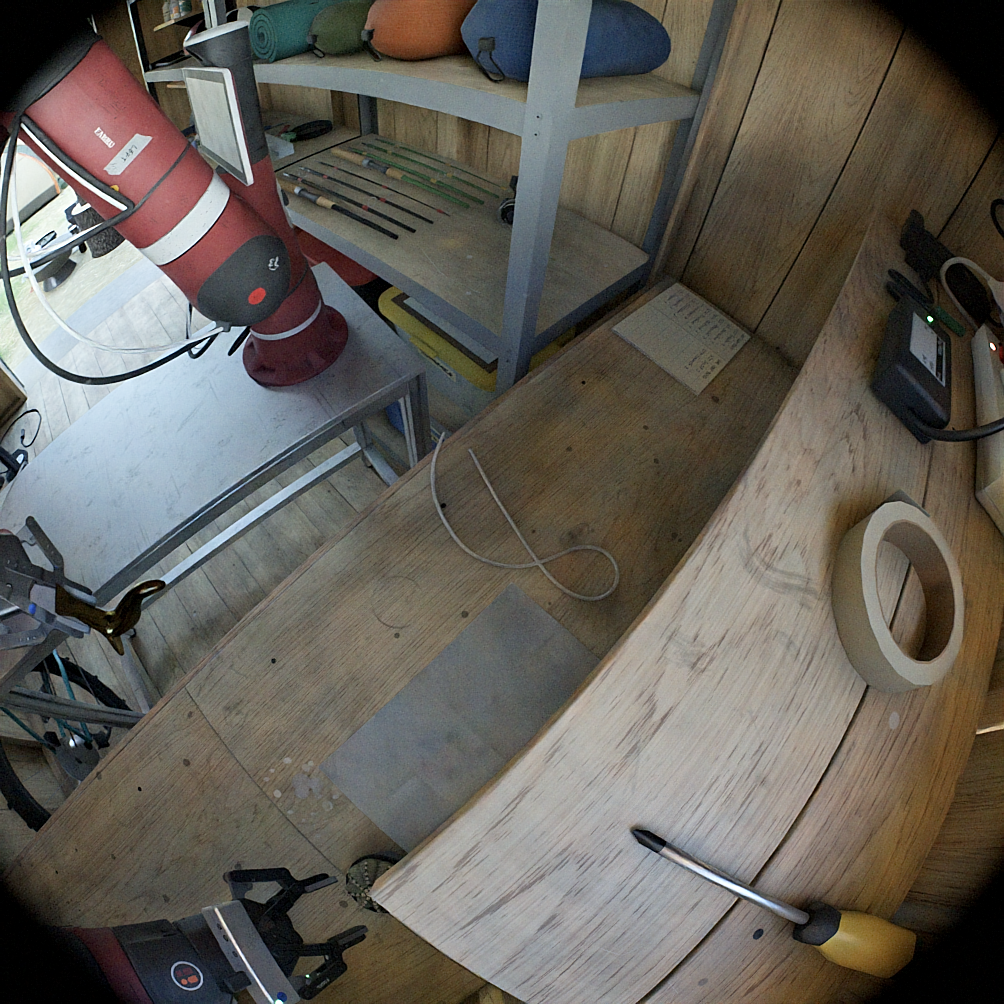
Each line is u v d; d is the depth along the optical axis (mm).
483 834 146
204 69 306
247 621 553
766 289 810
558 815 151
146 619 1352
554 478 673
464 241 877
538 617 585
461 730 518
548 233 564
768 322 859
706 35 453
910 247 384
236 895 252
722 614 189
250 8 636
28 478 657
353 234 880
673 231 847
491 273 833
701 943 122
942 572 183
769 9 361
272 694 516
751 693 174
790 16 348
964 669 175
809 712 169
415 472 664
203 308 426
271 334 710
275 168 1054
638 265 886
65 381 1796
